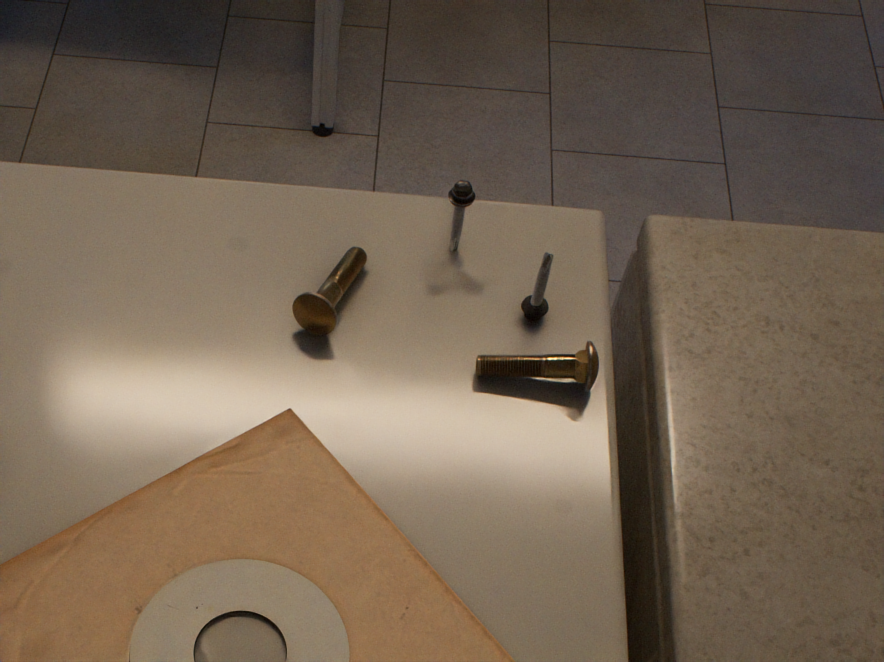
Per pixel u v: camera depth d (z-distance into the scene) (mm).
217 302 580
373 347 568
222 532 510
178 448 535
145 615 489
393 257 598
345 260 580
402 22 2251
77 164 2035
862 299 591
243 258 595
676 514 524
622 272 1938
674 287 592
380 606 493
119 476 527
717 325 580
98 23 2227
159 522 512
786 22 2279
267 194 618
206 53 2191
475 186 2031
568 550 513
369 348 567
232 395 551
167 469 529
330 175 2036
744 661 488
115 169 2031
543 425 547
